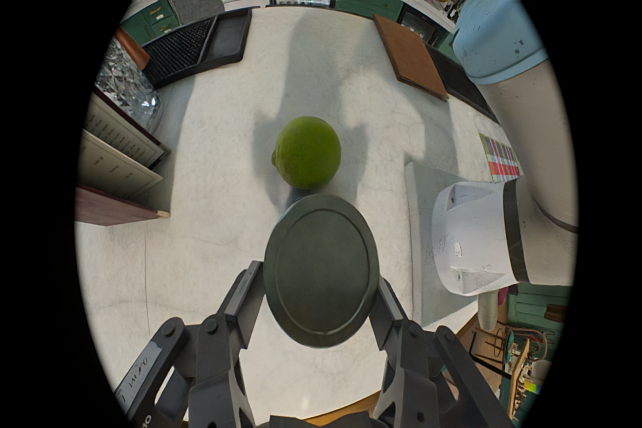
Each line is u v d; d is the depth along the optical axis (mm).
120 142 70
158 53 134
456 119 245
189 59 145
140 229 106
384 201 168
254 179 144
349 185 163
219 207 132
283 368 118
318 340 64
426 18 881
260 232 137
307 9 218
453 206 141
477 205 105
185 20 602
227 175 139
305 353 125
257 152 150
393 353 53
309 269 70
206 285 117
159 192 118
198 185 131
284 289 66
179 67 139
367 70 206
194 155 135
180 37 148
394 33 240
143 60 117
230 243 129
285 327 62
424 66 237
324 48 199
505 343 919
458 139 231
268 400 108
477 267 101
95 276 73
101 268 79
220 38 167
